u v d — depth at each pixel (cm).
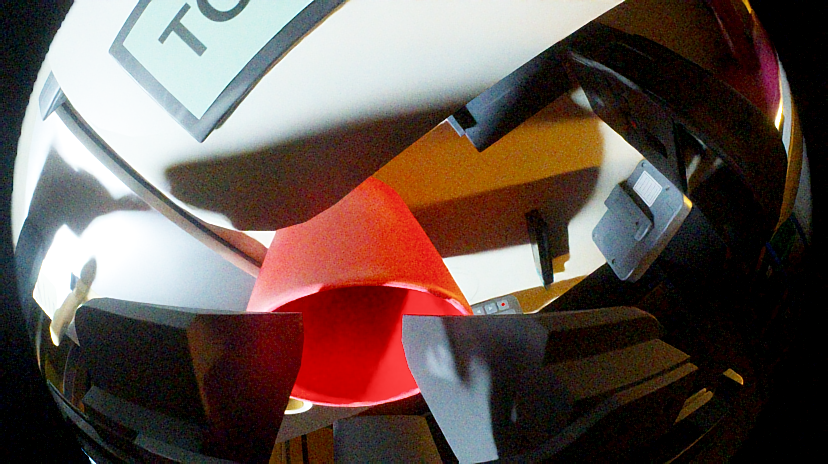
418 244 15.5
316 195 6.1
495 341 6.5
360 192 17.9
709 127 8.4
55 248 16.3
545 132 21.0
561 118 20.5
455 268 26.8
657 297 189.7
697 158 10.0
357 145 5.5
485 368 6.7
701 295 269.9
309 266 12.8
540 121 20.5
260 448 6.3
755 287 164.1
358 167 5.9
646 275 205.7
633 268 22.5
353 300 23.0
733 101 7.7
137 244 18.4
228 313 5.9
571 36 16.6
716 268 244.2
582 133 21.5
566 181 23.7
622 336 5.3
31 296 12.2
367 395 18.7
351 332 21.4
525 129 20.7
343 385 18.8
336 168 5.7
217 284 21.7
